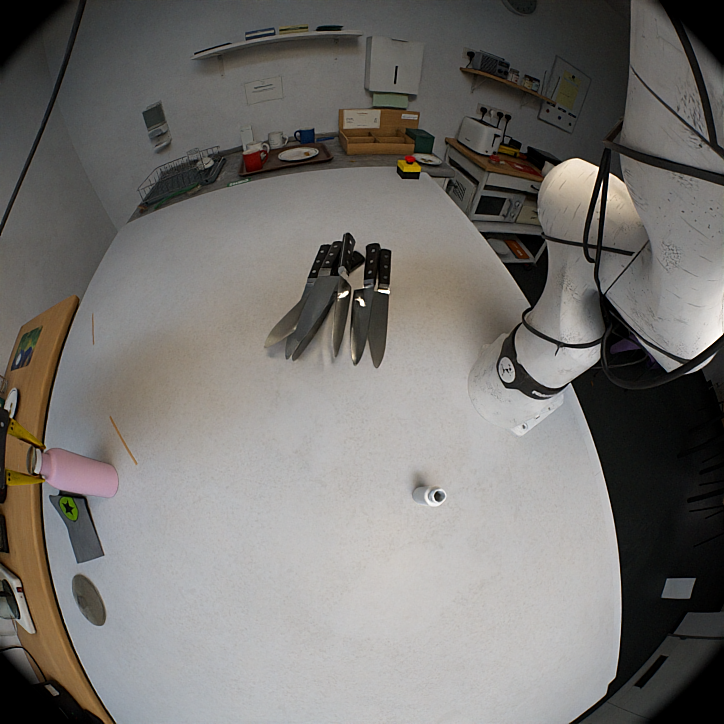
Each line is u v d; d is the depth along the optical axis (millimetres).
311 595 282
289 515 342
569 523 324
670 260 79
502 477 374
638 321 149
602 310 1827
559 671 153
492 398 392
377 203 723
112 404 396
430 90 998
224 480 358
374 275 533
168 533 301
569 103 916
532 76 809
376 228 656
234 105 883
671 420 1291
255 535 322
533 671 172
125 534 281
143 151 875
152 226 696
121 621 180
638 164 62
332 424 413
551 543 311
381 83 880
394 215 693
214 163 1049
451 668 208
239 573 288
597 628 189
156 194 919
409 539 331
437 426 416
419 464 386
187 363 451
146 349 461
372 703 172
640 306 138
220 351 466
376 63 771
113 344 463
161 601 234
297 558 310
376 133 1135
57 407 369
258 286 545
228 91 797
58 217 633
